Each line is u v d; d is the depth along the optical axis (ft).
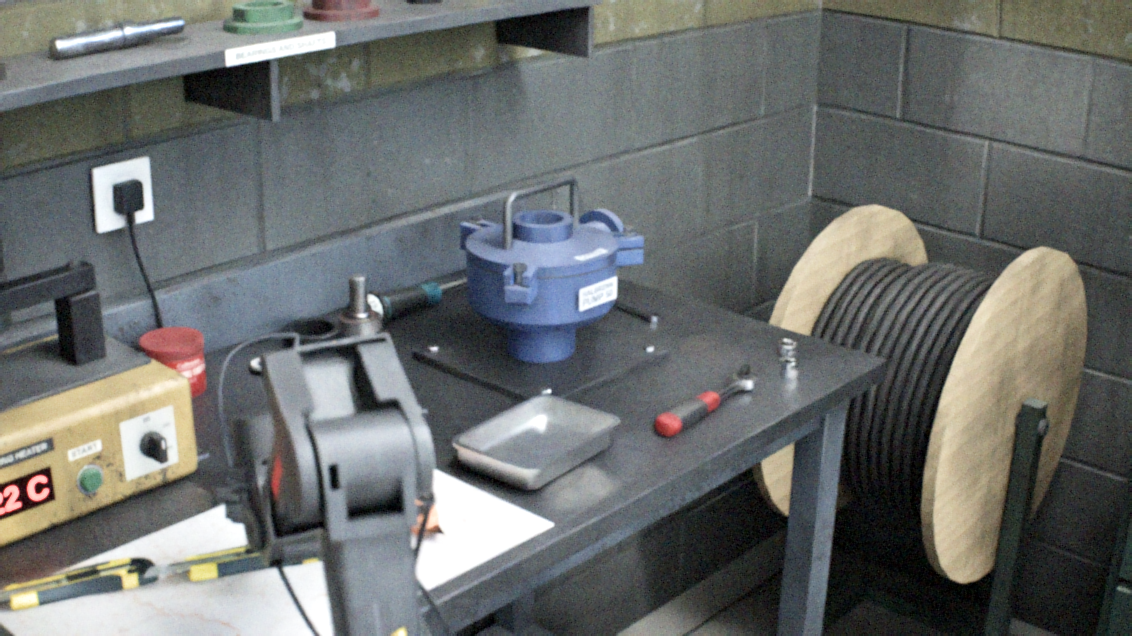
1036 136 8.585
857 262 8.275
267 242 6.435
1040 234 8.740
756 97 9.089
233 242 6.286
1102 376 8.675
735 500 10.129
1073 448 8.939
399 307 6.564
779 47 9.146
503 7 6.257
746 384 5.865
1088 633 9.166
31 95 4.645
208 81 5.747
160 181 5.910
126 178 5.723
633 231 6.135
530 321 5.826
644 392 5.894
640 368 6.111
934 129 9.084
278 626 4.189
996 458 7.754
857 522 10.297
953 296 7.673
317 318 6.341
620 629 9.436
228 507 4.213
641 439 5.476
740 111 8.992
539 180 7.743
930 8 8.851
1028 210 8.757
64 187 5.558
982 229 9.028
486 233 6.097
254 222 6.347
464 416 5.649
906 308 7.717
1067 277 7.933
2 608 4.193
